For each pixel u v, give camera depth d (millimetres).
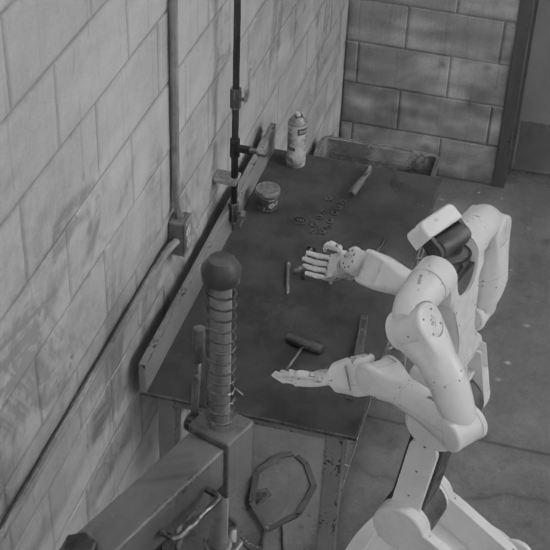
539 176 6117
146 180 3403
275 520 4129
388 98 5934
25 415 2883
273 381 3650
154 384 3625
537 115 5954
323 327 3840
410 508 3628
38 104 2624
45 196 2756
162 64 3349
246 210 4292
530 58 5800
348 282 4010
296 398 3599
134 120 3222
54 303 2924
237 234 4186
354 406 3581
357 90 5952
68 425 3100
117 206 3219
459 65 5745
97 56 2892
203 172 3933
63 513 3263
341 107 6255
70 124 2814
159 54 3312
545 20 5678
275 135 4554
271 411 3556
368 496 4517
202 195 3972
